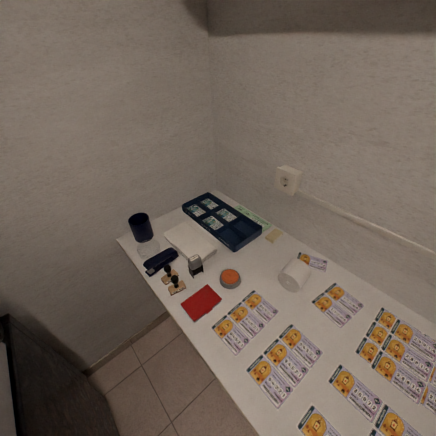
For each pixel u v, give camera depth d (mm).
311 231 883
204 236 949
